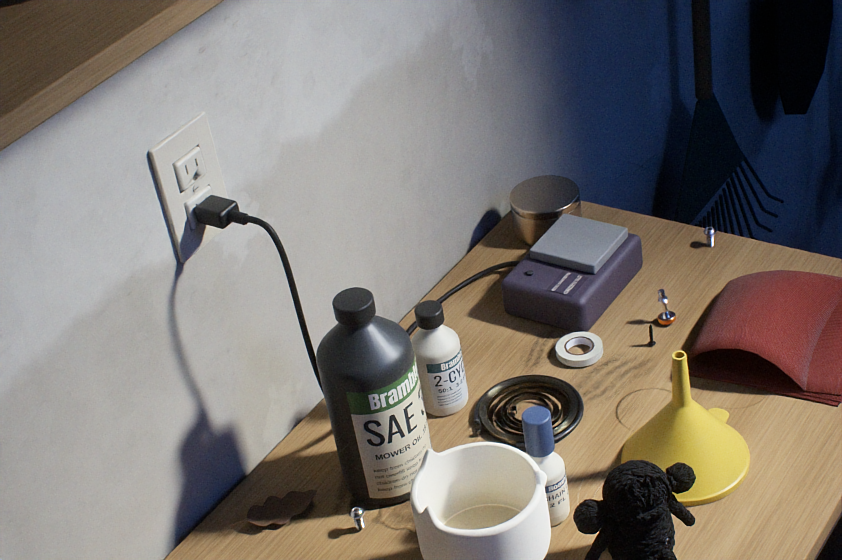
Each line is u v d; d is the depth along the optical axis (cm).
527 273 155.0
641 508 121.2
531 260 157.2
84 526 127.3
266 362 143.5
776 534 127.2
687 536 128.5
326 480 140.6
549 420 126.0
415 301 163.6
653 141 205.9
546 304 152.8
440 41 156.0
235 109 131.3
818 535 126.7
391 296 159.3
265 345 142.7
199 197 128.7
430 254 164.0
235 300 137.4
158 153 123.7
